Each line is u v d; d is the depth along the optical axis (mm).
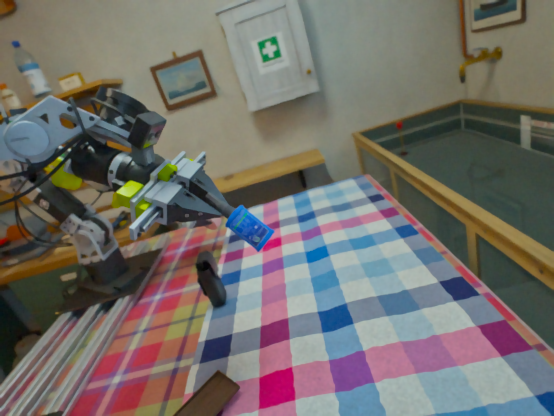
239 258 865
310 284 667
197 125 1670
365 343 489
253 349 554
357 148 1652
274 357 519
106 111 449
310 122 1670
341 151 1731
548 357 400
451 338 459
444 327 478
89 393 583
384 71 1578
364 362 462
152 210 413
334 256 727
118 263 888
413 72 1582
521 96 1270
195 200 442
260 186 1804
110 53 1534
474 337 451
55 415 510
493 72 1388
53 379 630
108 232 867
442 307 512
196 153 1727
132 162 446
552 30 1057
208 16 1479
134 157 443
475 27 1401
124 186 412
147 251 1114
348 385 442
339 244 767
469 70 1548
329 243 785
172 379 553
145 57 1543
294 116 1657
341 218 890
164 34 1506
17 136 382
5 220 1868
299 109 1644
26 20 1478
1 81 1577
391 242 719
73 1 1451
